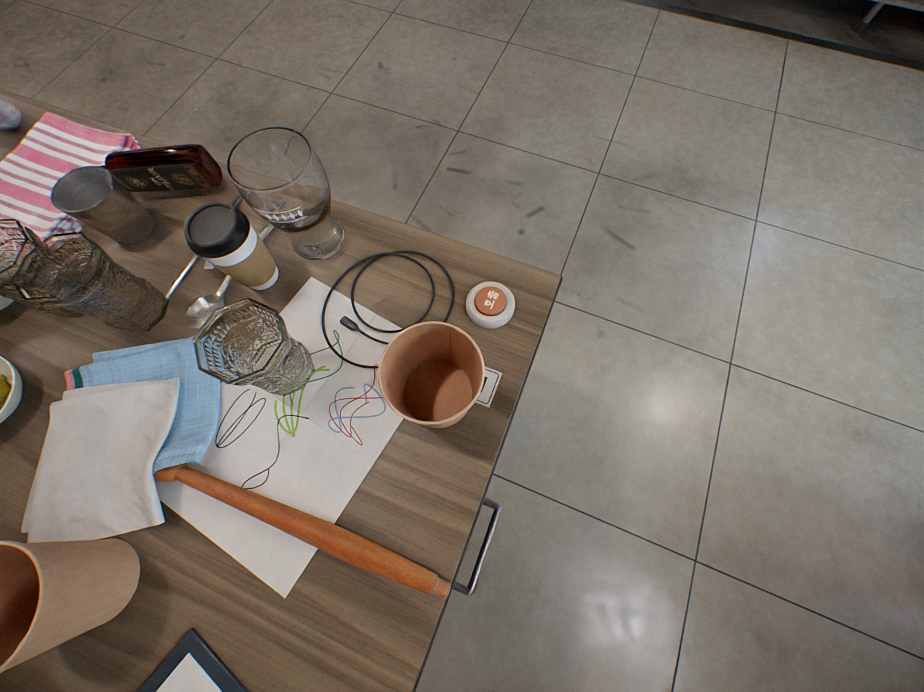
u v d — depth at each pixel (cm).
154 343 45.2
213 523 39.5
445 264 50.4
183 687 34.4
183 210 53.8
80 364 45.8
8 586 33.6
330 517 39.7
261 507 37.9
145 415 42.3
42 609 28.4
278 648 35.8
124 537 39.2
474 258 50.7
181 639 35.8
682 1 185.7
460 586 44.7
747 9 183.2
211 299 48.3
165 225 52.9
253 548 38.7
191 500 40.3
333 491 40.5
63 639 31.6
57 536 39.0
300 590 37.4
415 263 50.5
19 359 46.1
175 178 51.7
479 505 40.3
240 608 36.9
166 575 37.9
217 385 44.0
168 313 48.1
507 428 43.1
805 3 184.6
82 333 47.2
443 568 38.0
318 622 36.5
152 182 51.9
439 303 48.4
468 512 39.8
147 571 38.1
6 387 43.6
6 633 32.5
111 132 59.2
